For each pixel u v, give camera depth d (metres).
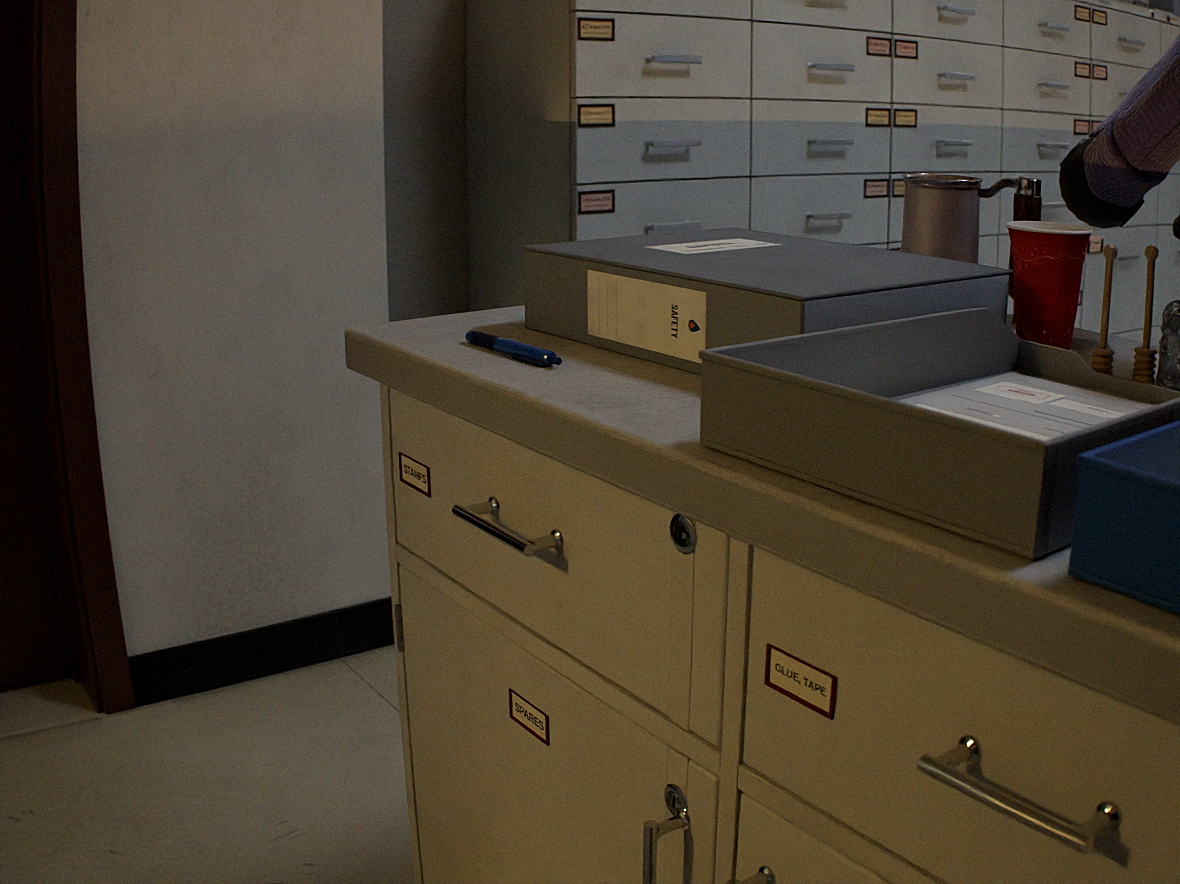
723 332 0.919
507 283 2.469
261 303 2.121
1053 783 0.573
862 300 0.887
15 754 1.912
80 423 1.953
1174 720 0.482
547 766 1.003
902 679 0.655
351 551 2.334
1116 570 0.524
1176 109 0.972
